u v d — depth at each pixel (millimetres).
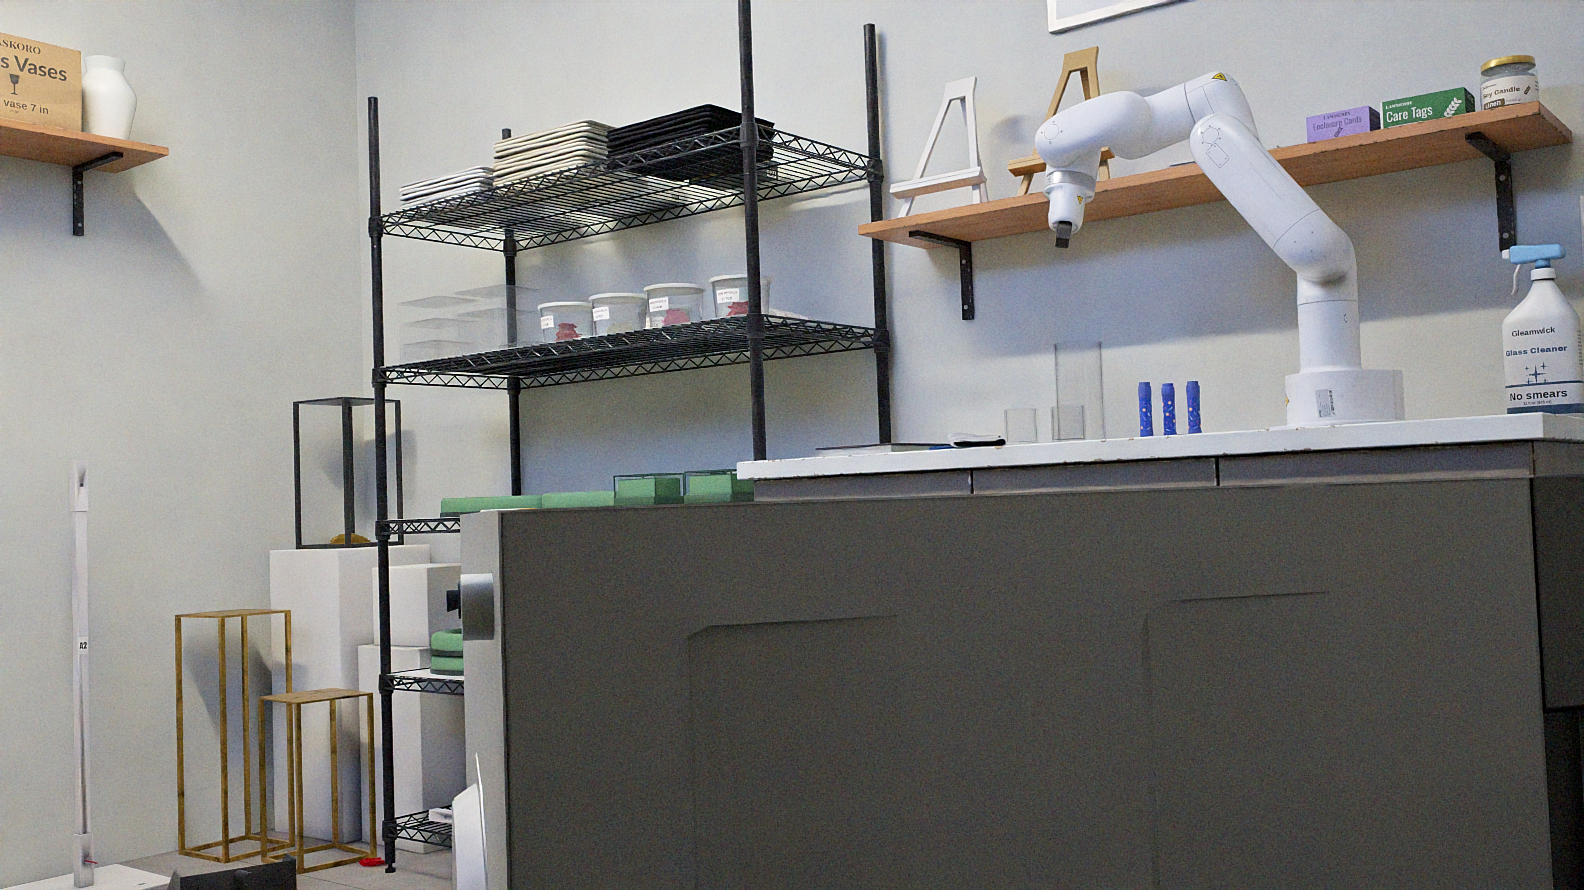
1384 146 2223
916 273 3002
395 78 4116
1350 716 593
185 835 3695
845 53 3124
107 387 3602
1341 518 597
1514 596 616
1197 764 579
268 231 3978
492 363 3144
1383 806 595
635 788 520
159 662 3667
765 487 2528
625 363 3493
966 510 557
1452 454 1829
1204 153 1989
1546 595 621
